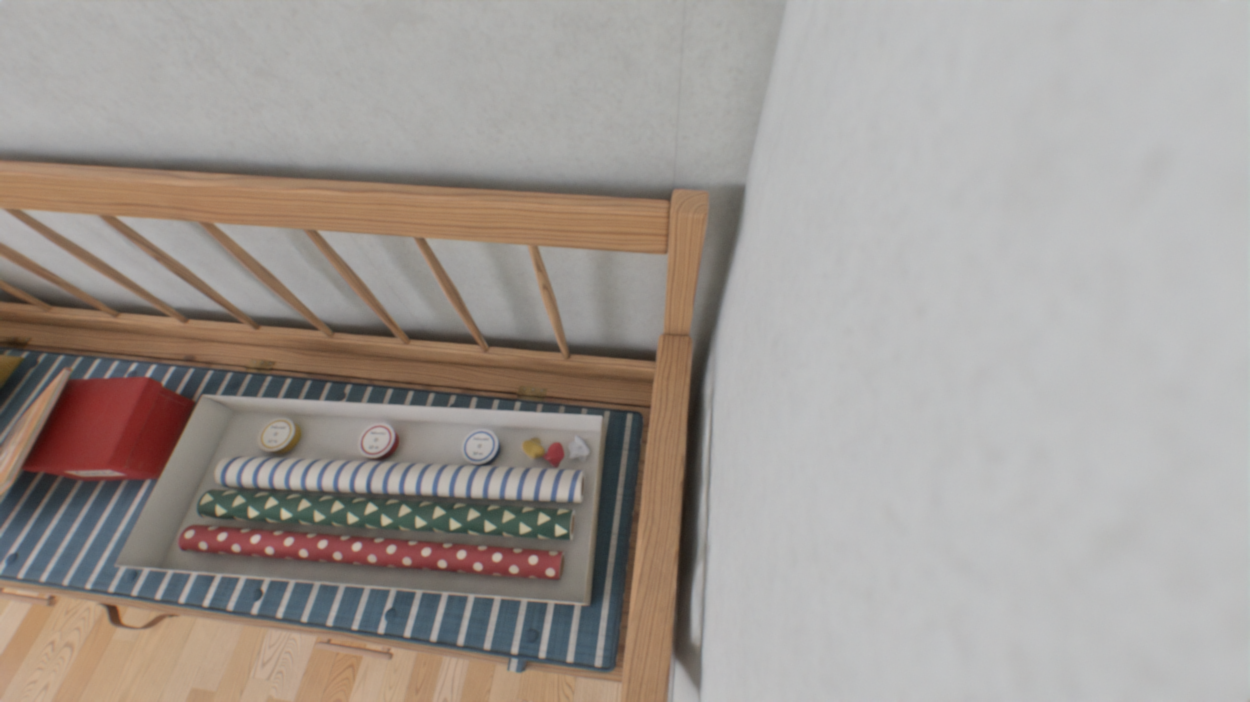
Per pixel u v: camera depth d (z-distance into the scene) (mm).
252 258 829
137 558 815
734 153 578
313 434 960
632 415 954
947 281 135
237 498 858
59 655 1233
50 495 929
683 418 751
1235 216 66
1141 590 74
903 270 162
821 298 250
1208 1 72
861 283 198
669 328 811
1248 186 65
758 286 447
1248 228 64
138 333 1141
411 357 1067
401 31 499
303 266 912
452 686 1166
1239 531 62
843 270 221
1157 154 78
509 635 787
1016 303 107
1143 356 77
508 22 478
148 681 1198
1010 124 114
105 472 886
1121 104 85
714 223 683
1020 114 111
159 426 930
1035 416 98
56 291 1140
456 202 625
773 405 339
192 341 1123
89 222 873
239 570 848
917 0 170
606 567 828
